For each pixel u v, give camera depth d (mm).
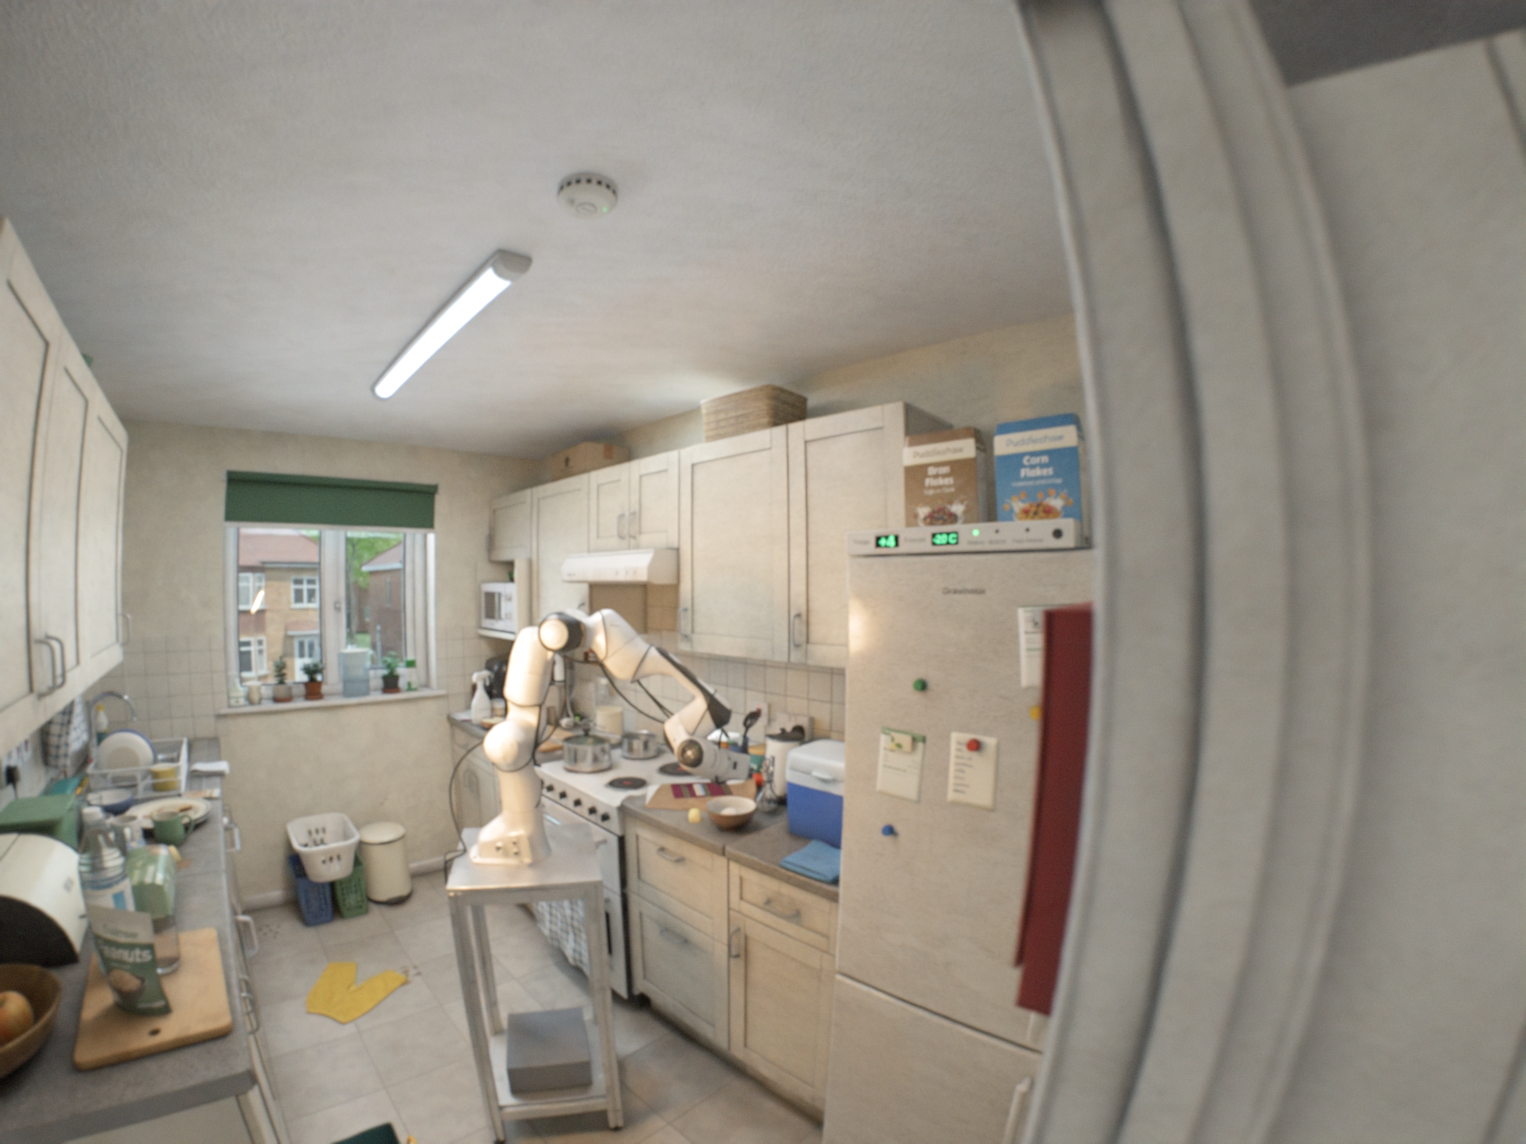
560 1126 1403
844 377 2043
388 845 2636
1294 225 184
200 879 1115
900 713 1197
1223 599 209
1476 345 166
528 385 2190
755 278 1406
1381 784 199
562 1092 1404
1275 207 188
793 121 838
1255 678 198
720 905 1641
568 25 625
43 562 731
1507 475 161
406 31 591
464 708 3245
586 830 1721
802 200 1068
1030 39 262
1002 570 1050
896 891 1185
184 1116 535
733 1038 1600
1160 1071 205
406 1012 1838
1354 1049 185
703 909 1703
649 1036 1854
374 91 689
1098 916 248
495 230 1131
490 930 2497
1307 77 540
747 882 1576
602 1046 1398
